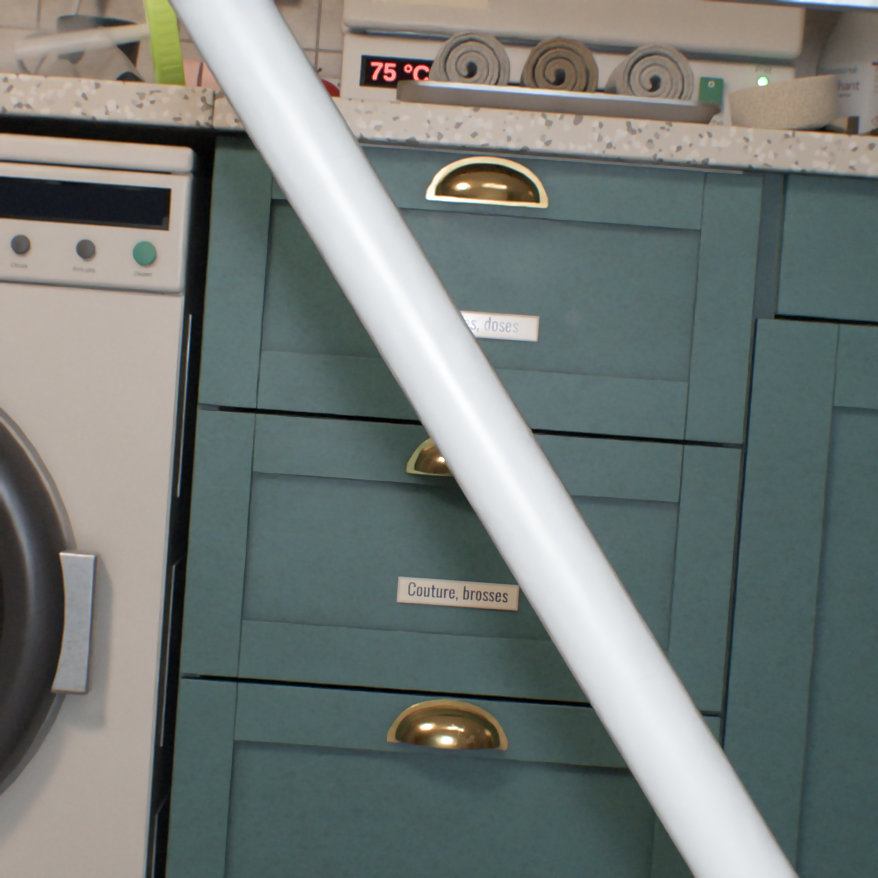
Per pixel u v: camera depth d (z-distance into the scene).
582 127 2.151
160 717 2.234
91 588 2.153
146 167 2.164
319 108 0.697
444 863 2.213
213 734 2.199
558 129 2.151
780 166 2.153
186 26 0.702
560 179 2.175
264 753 2.208
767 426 2.186
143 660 2.186
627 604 0.707
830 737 2.208
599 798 2.210
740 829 0.705
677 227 2.177
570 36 2.414
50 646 2.144
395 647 2.195
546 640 2.203
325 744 2.199
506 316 2.187
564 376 2.184
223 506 2.189
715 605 2.194
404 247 0.699
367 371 2.183
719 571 2.192
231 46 0.694
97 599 2.173
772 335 2.182
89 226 2.164
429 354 0.697
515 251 2.186
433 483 2.188
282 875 2.213
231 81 0.697
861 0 0.792
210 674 2.196
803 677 2.197
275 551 2.199
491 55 2.179
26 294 2.170
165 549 2.183
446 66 2.181
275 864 2.212
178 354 2.174
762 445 2.187
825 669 2.205
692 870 0.715
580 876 2.213
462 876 2.213
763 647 2.195
